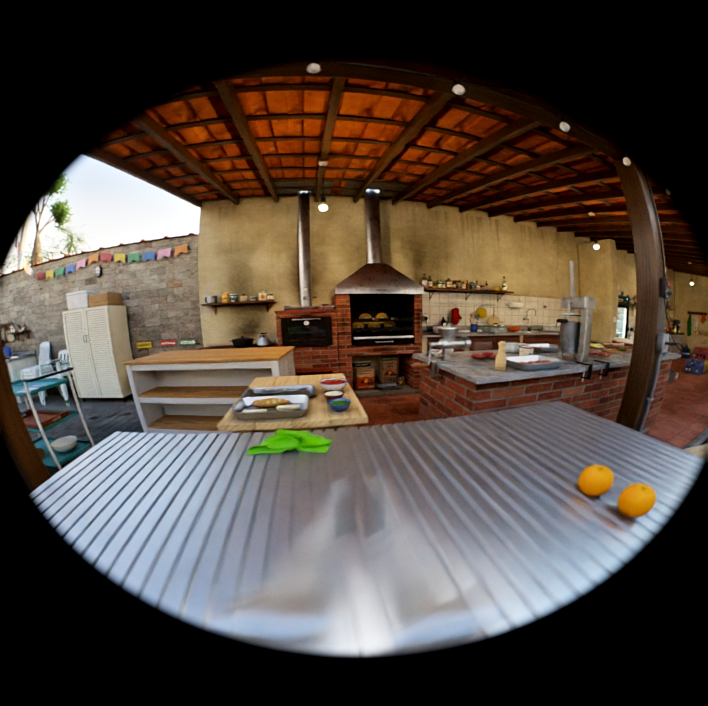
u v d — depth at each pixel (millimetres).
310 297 3234
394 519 82
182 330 3273
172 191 2108
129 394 3028
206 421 1948
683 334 4571
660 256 887
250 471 599
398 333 3691
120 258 2839
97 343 2684
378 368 3781
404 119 1198
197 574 261
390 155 1647
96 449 592
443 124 1204
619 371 1327
